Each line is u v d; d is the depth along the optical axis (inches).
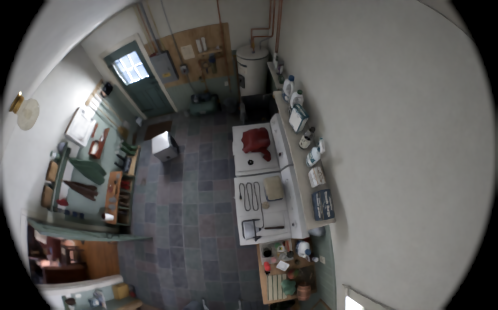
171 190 96.32
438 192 7.00
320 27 26.87
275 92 56.03
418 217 9.66
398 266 10.42
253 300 60.98
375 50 14.45
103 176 72.16
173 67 85.63
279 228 51.03
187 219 87.02
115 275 56.67
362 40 16.27
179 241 79.73
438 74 5.31
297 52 44.92
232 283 67.24
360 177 24.46
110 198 74.00
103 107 77.87
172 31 64.05
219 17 61.24
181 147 112.52
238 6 57.75
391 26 9.18
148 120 129.10
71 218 38.45
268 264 43.21
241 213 55.86
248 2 55.86
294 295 38.77
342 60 23.89
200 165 104.90
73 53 35.81
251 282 67.45
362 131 22.99
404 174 13.40
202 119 124.76
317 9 24.50
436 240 5.39
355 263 22.14
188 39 71.51
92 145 67.15
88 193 56.37
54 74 25.86
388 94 14.90
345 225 28.97
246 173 64.36
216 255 76.22
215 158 107.13
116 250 70.54
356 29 16.37
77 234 29.24
